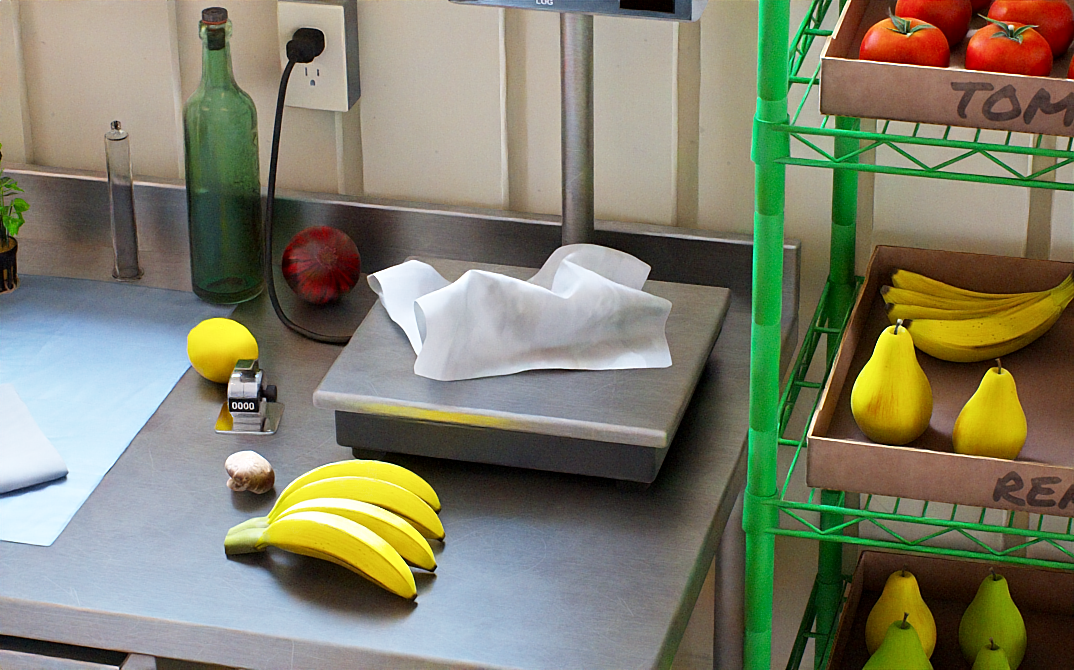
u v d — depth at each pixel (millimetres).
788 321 2880
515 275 2799
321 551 2417
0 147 2926
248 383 2676
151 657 2457
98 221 3046
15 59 3030
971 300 2711
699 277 2892
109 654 2447
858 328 2716
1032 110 2275
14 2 3007
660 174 2897
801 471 3008
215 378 2752
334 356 2824
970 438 2476
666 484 2592
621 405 2559
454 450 2595
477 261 2950
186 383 2777
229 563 2479
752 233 2900
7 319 2904
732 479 2604
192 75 3000
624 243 2897
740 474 2643
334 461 2637
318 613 2406
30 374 2796
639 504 2561
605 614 2399
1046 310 2677
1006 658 2719
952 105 2291
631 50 2844
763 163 2323
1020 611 2939
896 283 2736
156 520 2546
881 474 2458
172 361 2817
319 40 2860
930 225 2845
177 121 3017
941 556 3011
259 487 2566
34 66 3044
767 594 2515
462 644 2361
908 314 2671
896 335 2497
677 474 2608
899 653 2716
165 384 2774
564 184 2800
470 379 2607
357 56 2916
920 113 2301
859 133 2292
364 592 2435
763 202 2343
